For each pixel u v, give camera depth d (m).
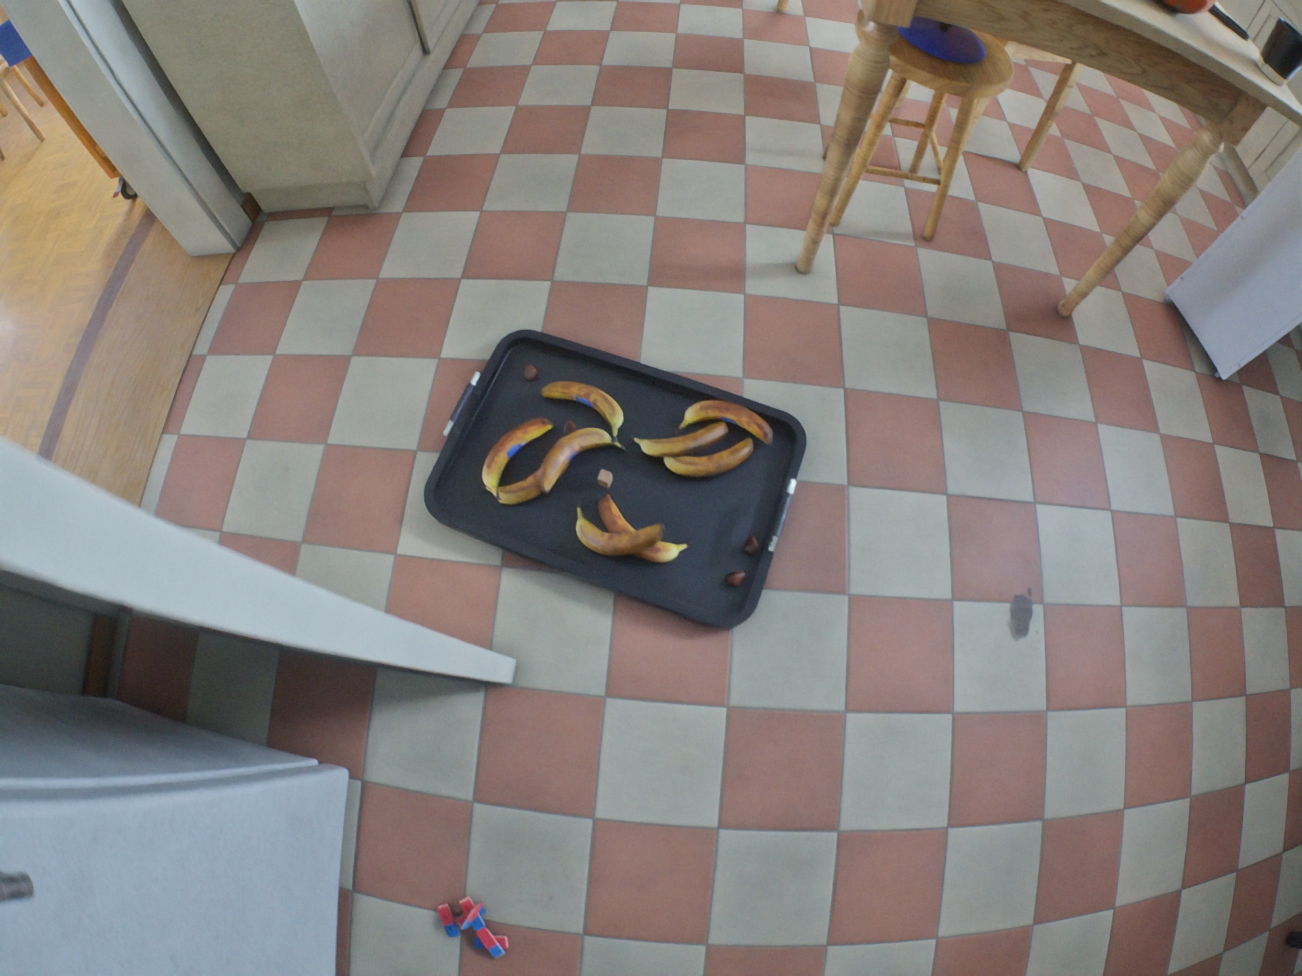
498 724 0.964
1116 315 1.241
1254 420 1.157
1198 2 0.473
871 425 1.136
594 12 1.604
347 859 0.881
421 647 0.566
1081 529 1.067
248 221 1.307
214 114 0.999
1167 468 1.110
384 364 1.181
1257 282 0.959
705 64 1.501
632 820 0.915
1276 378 1.203
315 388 1.166
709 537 1.053
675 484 1.084
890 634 1.009
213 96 0.953
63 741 0.508
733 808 0.920
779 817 0.914
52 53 0.641
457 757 0.945
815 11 1.625
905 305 1.228
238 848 0.582
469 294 1.234
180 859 0.477
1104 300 1.254
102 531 0.191
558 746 0.953
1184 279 1.166
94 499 0.185
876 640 1.006
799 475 1.103
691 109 1.429
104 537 0.192
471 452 1.104
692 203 1.314
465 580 1.041
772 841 0.901
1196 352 1.216
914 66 0.869
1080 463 1.113
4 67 1.227
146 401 1.162
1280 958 0.703
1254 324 1.011
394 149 1.345
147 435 1.134
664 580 1.029
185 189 1.073
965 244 1.292
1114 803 0.892
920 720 0.960
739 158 1.367
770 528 1.035
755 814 0.916
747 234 1.285
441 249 1.276
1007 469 1.108
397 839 0.896
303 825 0.738
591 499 1.075
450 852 0.893
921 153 1.285
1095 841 0.871
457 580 1.041
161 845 0.452
